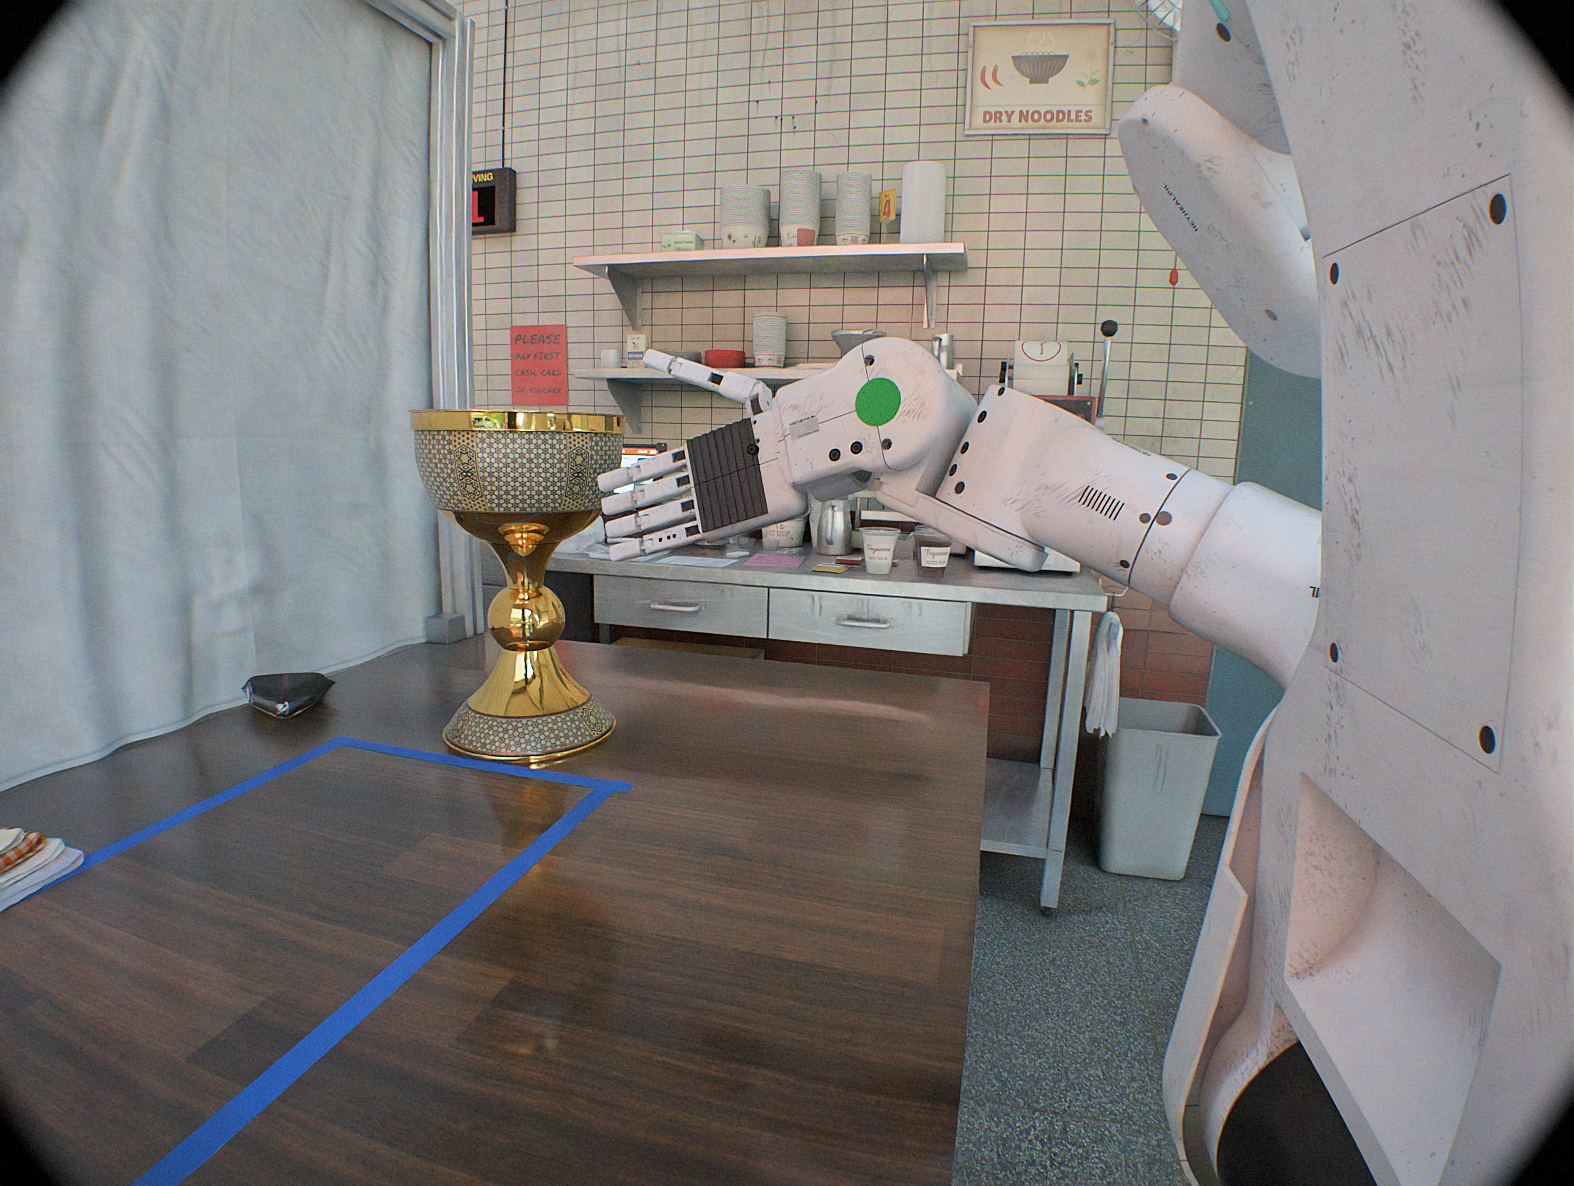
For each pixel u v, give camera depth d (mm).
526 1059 364
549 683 749
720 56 2279
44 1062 316
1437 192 153
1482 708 155
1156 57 1984
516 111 2473
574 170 2460
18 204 545
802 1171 309
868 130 2215
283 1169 288
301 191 833
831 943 465
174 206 691
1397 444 183
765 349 2263
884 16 2141
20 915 426
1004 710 2424
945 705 897
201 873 499
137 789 611
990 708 2434
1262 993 283
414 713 823
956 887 528
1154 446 2178
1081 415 1851
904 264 2173
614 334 2527
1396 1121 192
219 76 710
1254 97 293
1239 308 383
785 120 2268
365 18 876
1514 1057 136
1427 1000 210
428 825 588
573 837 580
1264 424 2187
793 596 1894
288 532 875
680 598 1973
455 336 1049
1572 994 120
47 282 580
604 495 720
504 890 507
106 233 630
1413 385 174
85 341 628
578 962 440
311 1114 319
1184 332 2103
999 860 2161
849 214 2130
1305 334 349
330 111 855
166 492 718
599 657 1053
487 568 2225
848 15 2165
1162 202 382
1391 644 192
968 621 1815
